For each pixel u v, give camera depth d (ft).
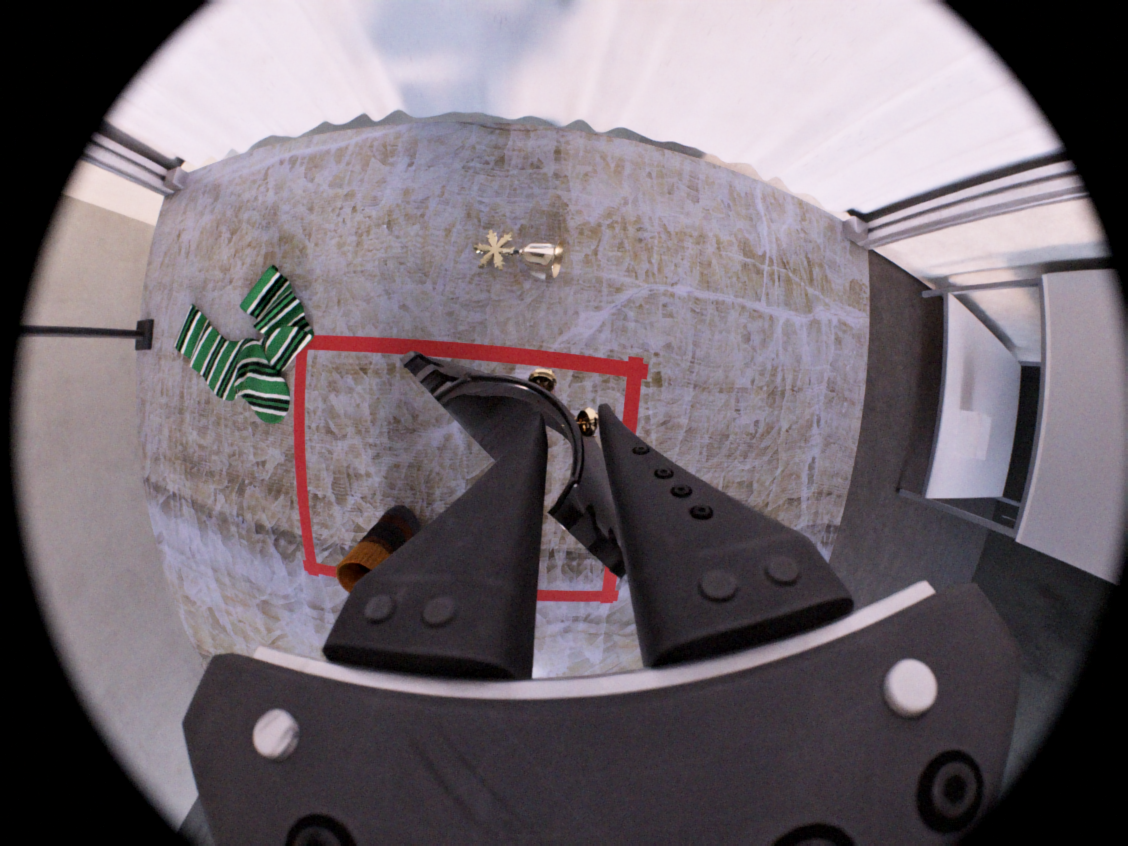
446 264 1.434
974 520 3.470
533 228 1.460
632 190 1.485
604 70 1.000
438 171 1.349
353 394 1.461
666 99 1.128
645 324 1.595
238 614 1.507
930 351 5.067
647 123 1.336
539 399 0.346
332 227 1.314
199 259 1.176
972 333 4.319
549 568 1.713
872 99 0.688
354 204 1.312
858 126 0.906
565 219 1.472
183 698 2.458
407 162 1.315
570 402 1.603
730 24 0.627
